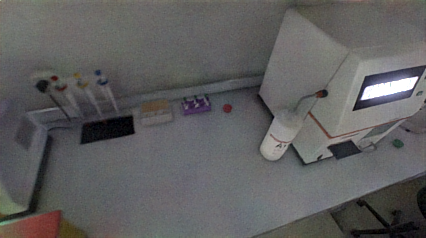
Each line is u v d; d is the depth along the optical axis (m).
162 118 0.815
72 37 0.625
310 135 0.656
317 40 0.553
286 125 0.594
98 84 0.621
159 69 0.812
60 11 0.565
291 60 0.672
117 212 0.601
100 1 0.575
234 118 0.877
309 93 0.622
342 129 0.555
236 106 0.927
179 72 0.854
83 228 0.569
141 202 0.624
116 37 0.665
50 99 0.766
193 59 0.825
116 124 0.809
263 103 0.915
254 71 0.988
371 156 0.787
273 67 0.781
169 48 0.754
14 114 0.576
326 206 0.649
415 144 0.840
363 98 0.512
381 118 0.587
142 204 0.620
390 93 0.537
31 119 0.645
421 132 1.072
